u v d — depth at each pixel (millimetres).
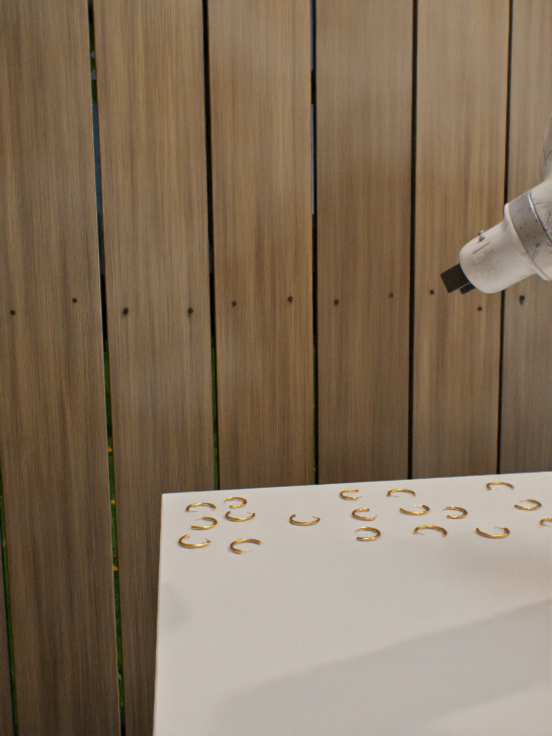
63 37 908
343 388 1044
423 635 531
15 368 946
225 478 1025
